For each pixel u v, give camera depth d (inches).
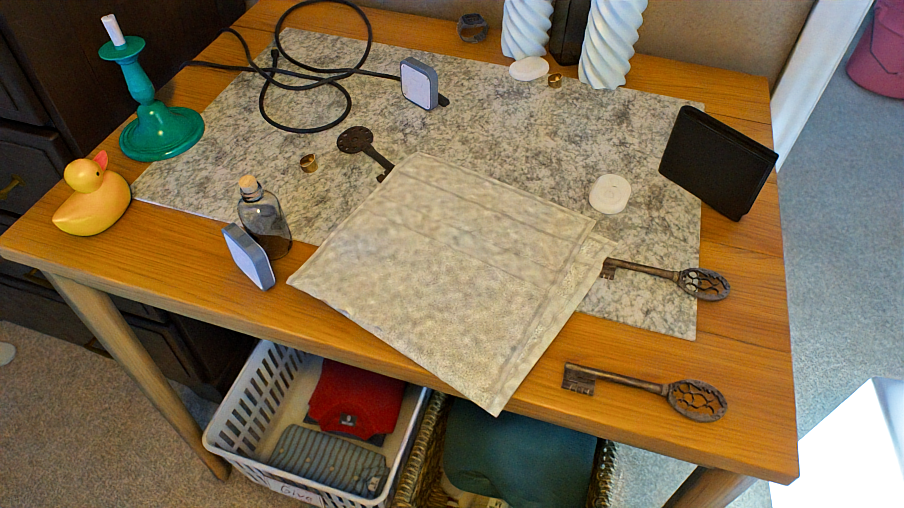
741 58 32.97
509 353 19.98
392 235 23.28
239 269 22.97
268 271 21.45
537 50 32.85
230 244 21.77
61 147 28.90
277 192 25.68
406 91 29.90
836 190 69.57
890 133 77.23
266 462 47.09
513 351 20.04
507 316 20.98
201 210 24.89
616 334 21.27
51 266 23.31
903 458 31.92
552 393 19.70
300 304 21.92
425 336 20.31
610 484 38.06
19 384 51.18
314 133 28.41
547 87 31.28
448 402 45.07
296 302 21.98
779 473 18.09
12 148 29.49
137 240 23.88
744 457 18.31
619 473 47.03
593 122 29.33
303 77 31.28
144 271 22.83
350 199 25.45
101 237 23.96
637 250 23.79
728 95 31.34
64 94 27.71
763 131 29.33
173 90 30.85
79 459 46.93
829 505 37.59
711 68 33.07
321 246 23.00
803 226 65.52
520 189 26.03
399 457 38.93
